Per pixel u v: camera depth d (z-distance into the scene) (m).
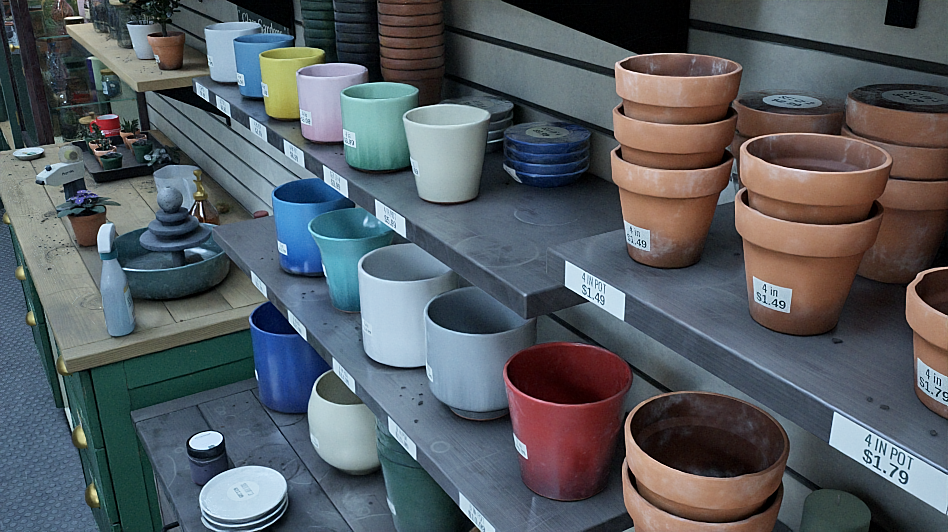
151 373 2.014
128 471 2.064
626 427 0.885
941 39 0.762
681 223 0.751
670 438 0.944
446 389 1.207
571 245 0.828
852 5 0.827
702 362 0.676
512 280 0.905
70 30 3.201
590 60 1.168
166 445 1.860
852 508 0.878
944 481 0.519
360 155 1.212
